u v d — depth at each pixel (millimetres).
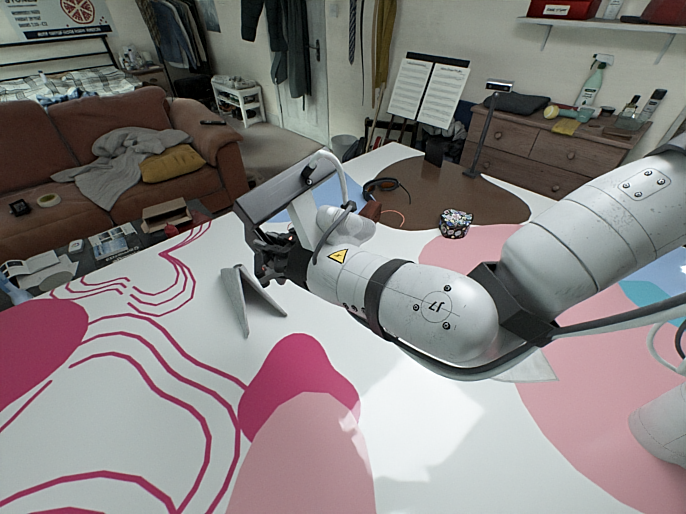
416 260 922
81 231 1953
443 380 648
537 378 647
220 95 4142
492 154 1835
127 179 2100
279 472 531
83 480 526
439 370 269
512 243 231
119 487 518
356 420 592
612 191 199
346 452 552
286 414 601
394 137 2814
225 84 3972
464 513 488
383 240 993
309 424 587
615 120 1591
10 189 2038
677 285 837
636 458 541
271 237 479
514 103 1660
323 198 1185
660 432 519
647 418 542
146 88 2352
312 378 655
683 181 180
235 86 3770
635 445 555
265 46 3490
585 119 1549
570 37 1655
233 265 915
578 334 212
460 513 488
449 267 898
